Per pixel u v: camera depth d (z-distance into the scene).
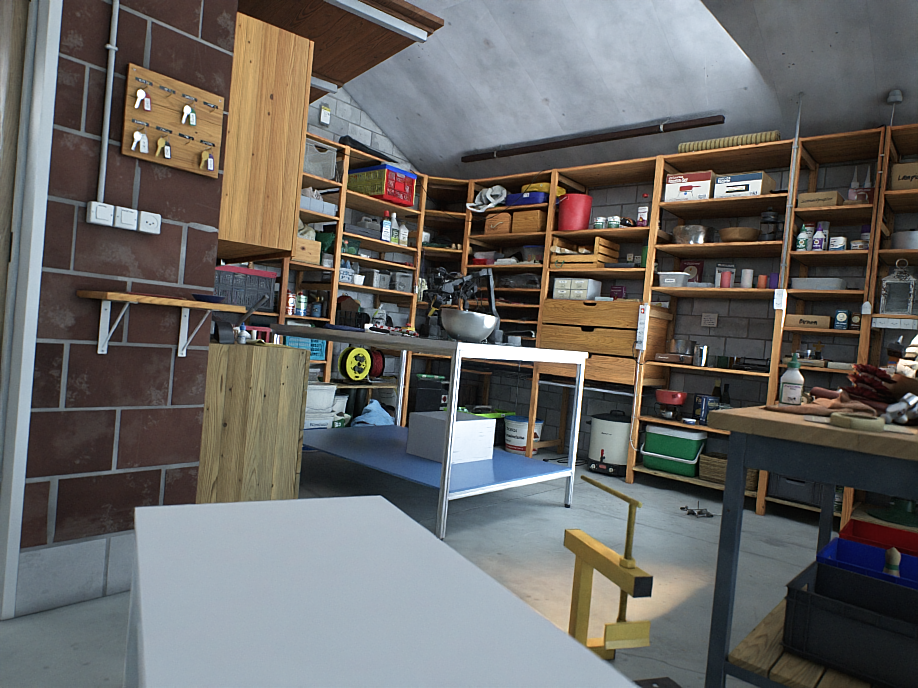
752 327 4.270
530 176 4.977
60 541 1.818
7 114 1.788
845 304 3.913
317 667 0.826
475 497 3.514
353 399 5.167
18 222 1.767
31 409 1.737
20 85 1.806
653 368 4.483
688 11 3.453
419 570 1.195
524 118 4.738
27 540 1.754
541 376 4.965
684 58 3.736
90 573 1.887
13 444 1.723
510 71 4.354
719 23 3.449
